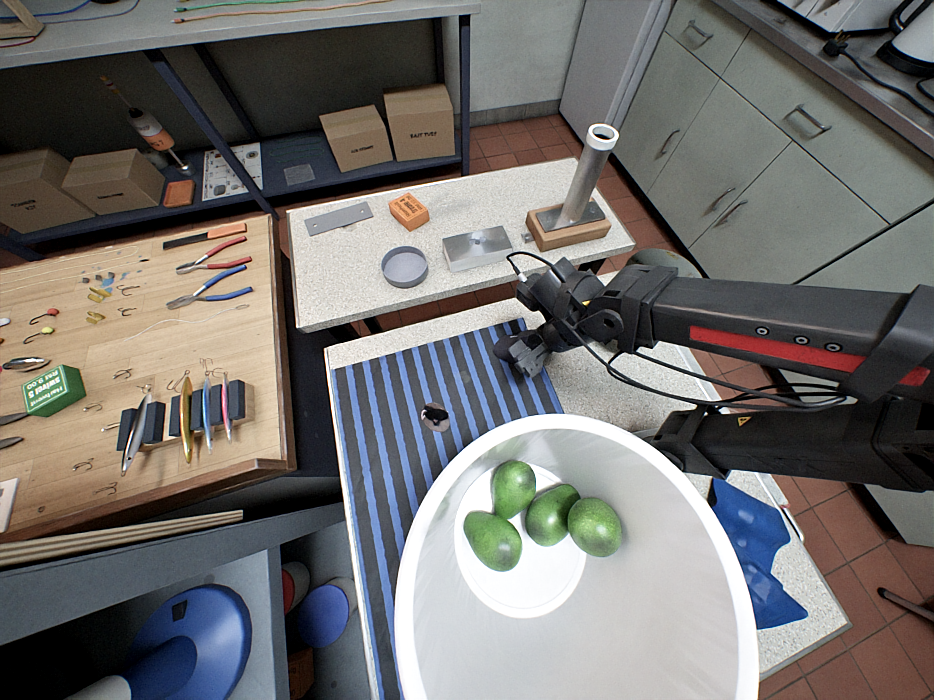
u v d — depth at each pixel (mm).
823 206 1017
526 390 559
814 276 1093
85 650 309
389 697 382
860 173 913
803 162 1034
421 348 586
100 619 320
